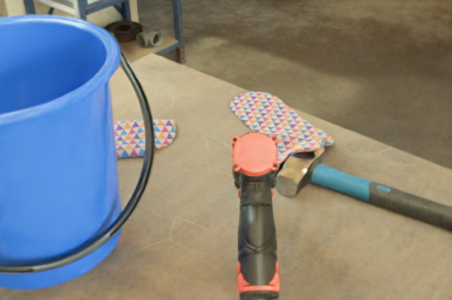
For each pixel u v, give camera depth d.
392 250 0.765
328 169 0.862
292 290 0.714
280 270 0.741
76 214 0.687
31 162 0.612
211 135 1.002
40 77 0.805
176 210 0.843
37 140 0.601
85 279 0.738
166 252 0.773
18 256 0.688
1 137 0.582
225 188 0.881
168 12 3.538
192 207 0.847
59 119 0.605
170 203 0.856
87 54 0.756
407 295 0.702
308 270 0.740
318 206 0.841
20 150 0.598
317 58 2.966
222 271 0.743
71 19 0.754
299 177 0.848
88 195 0.689
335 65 2.897
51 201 0.654
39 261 0.699
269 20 3.391
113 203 0.752
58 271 0.719
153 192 0.878
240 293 0.664
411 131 2.391
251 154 0.705
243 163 0.703
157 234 0.802
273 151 0.707
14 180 0.618
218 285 0.724
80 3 2.346
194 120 1.044
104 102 0.668
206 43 3.154
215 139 0.992
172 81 1.168
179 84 1.157
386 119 2.472
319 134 0.989
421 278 0.724
